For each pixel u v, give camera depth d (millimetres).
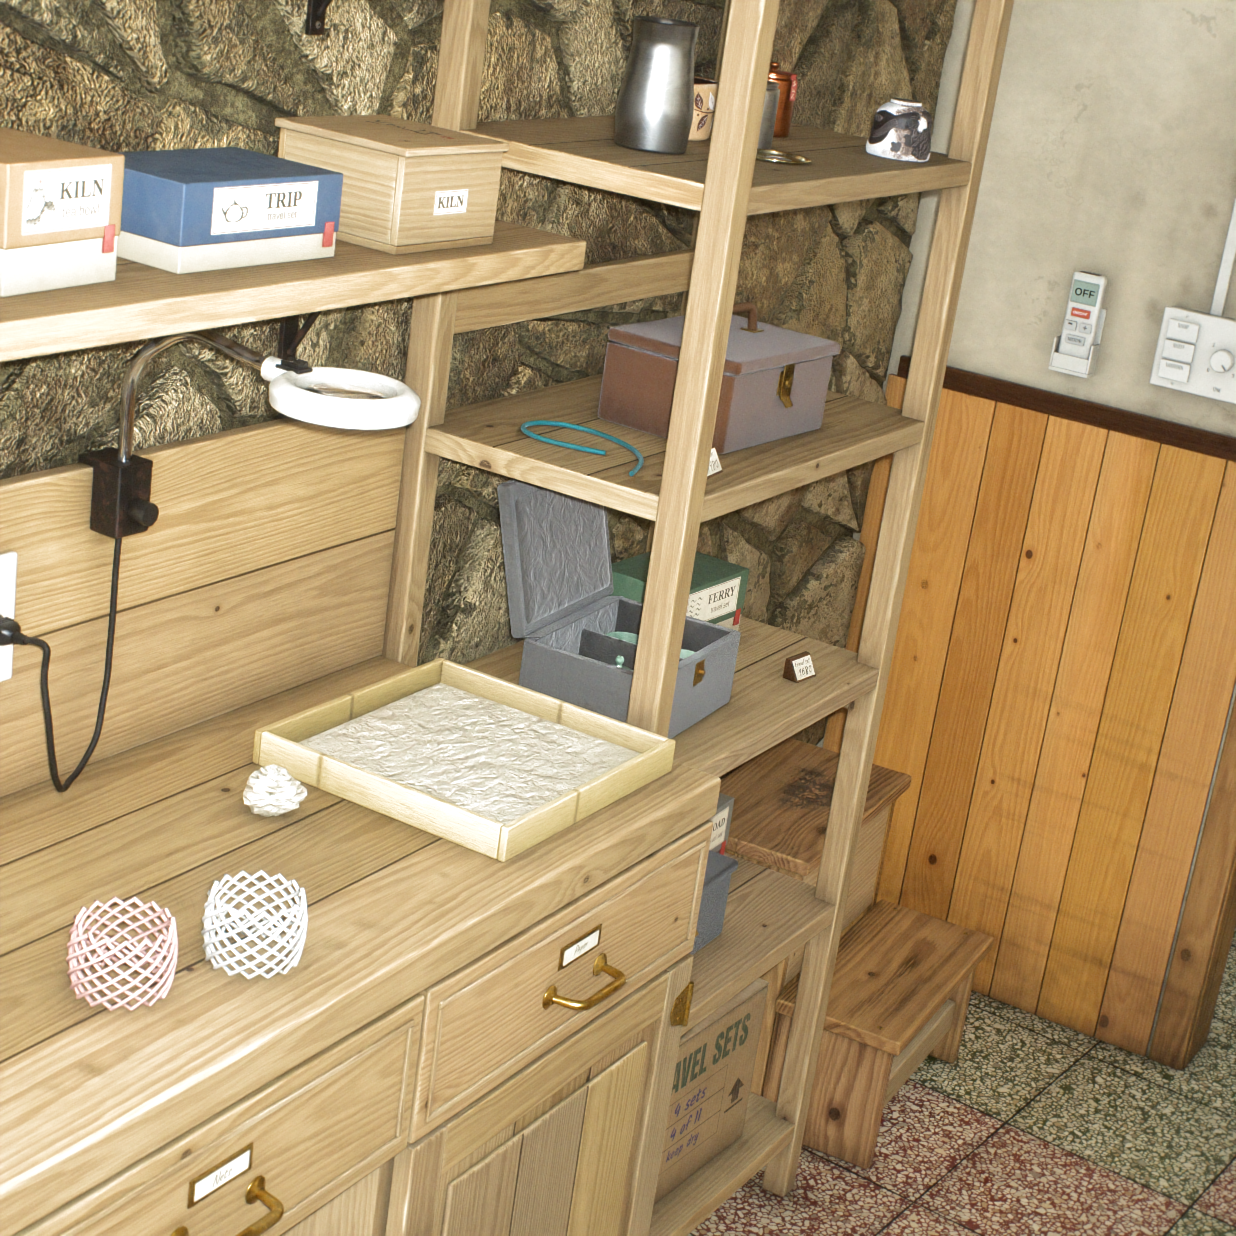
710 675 2592
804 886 3014
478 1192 2082
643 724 2342
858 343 3478
